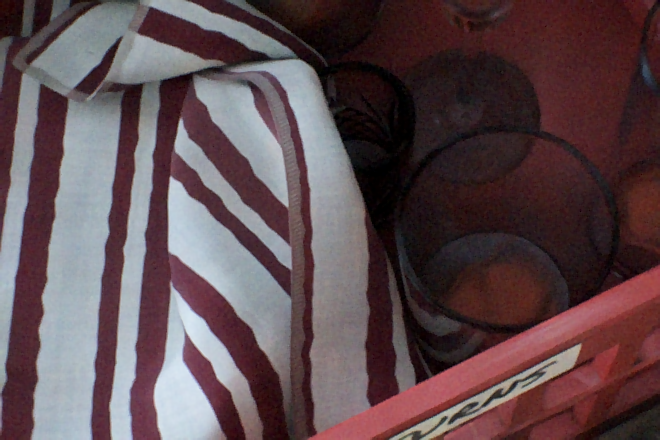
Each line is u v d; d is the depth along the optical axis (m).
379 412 0.426
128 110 0.613
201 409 0.546
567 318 0.435
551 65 0.649
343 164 0.550
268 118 0.577
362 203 0.555
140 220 0.604
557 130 0.636
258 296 0.559
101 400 0.570
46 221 0.605
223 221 0.572
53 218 0.606
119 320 0.587
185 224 0.568
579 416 0.557
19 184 0.611
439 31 0.657
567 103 0.641
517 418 0.491
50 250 0.600
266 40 0.599
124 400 0.567
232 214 0.576
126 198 0.608
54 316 0.589
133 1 0.667
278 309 0.562
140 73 0.590
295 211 0.544
